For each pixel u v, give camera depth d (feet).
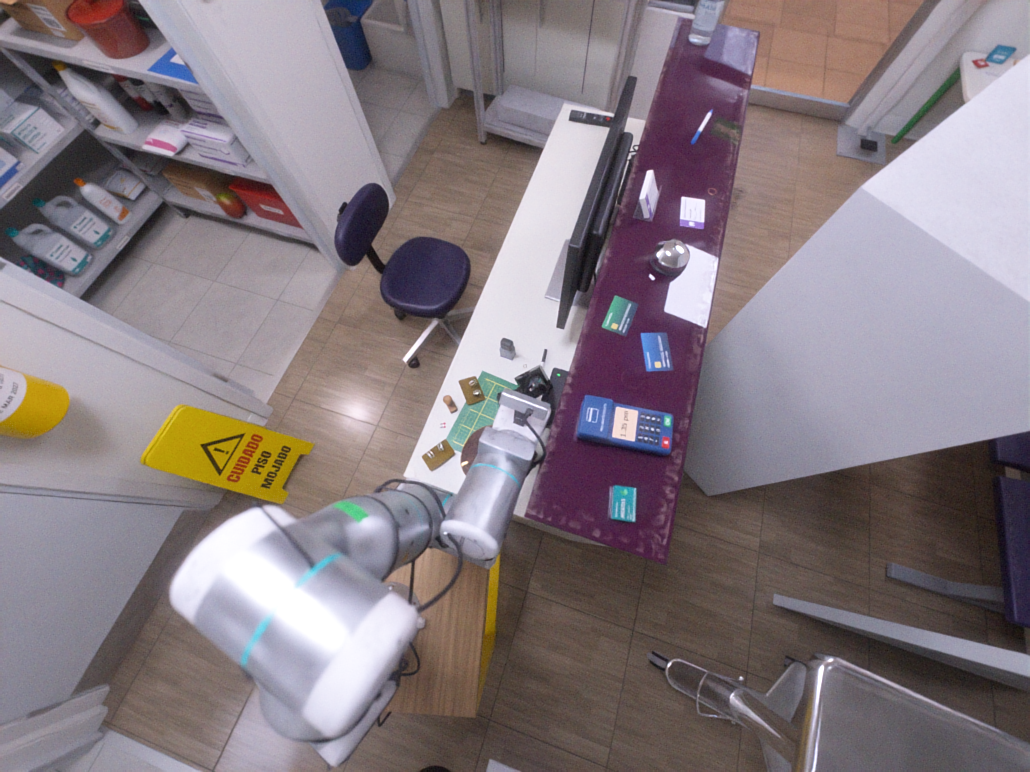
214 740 4.661
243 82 4.246
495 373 3.669
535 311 3.912
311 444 5.889
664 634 5.050
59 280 6.428
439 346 6.552
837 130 8.419
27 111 5.493
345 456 5.886
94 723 4.632
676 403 2.455
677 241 2.669
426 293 5.077
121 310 6.811
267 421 6.084
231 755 4.610
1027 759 2.213
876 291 2.225
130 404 4.134
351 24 8.568
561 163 4.648
